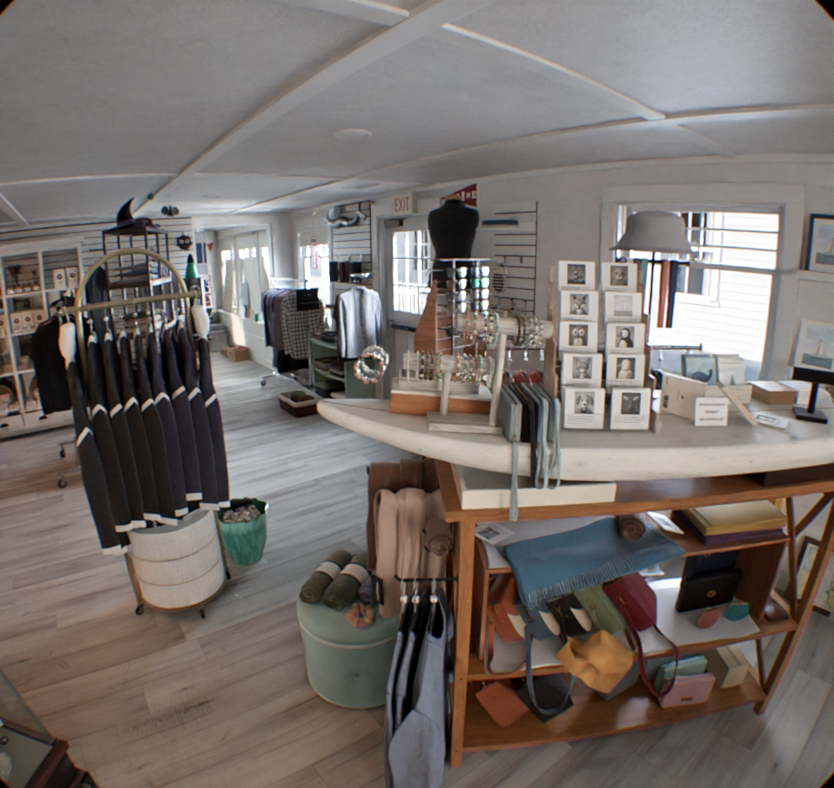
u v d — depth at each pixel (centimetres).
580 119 185.1
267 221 618.4
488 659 146.1
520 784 146.1
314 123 194.9
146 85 126.9
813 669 173.8
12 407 459.3
